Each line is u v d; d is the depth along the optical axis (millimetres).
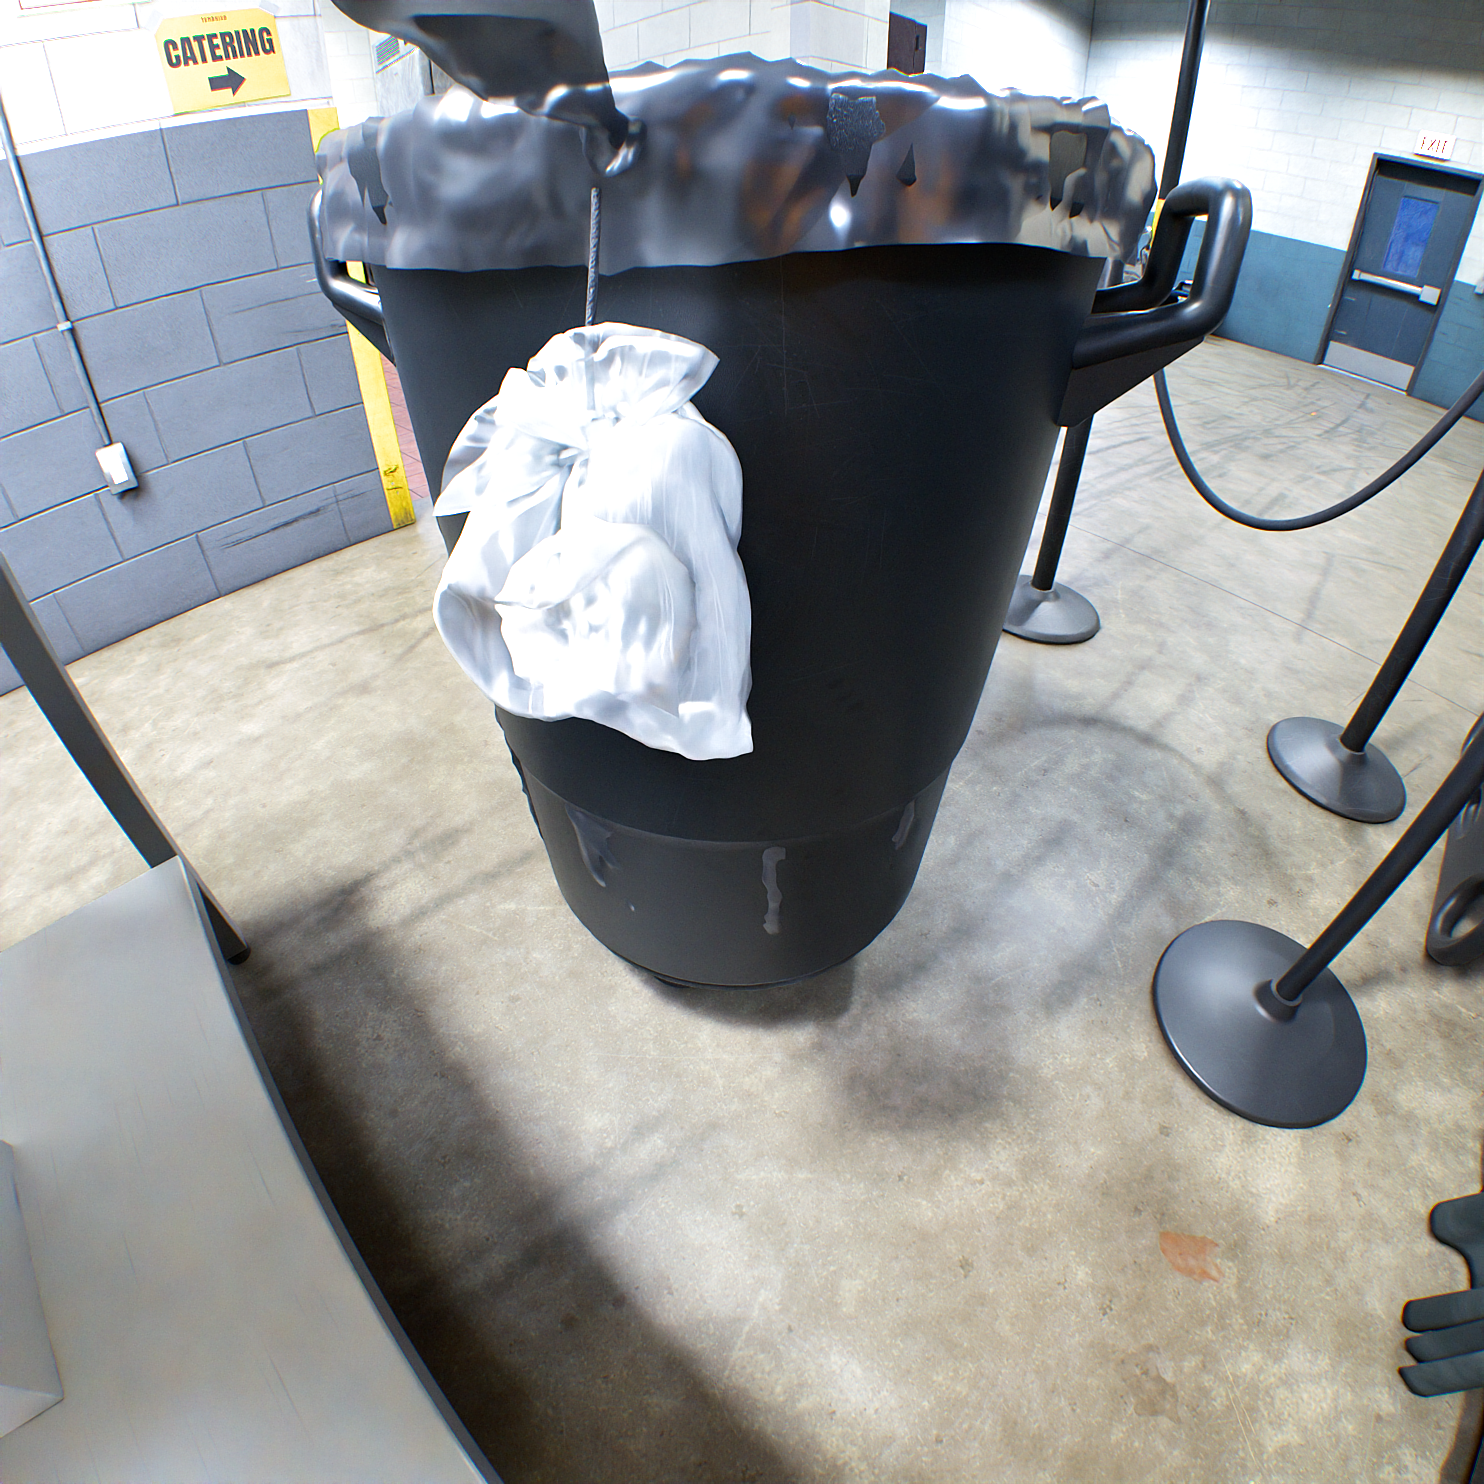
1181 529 2158
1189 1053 828
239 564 1817
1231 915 1013
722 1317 643
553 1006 927
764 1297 659
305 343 1637
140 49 1011
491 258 317
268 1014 893
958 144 264
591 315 295
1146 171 333
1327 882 1051
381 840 1145
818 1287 665
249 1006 900
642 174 268
